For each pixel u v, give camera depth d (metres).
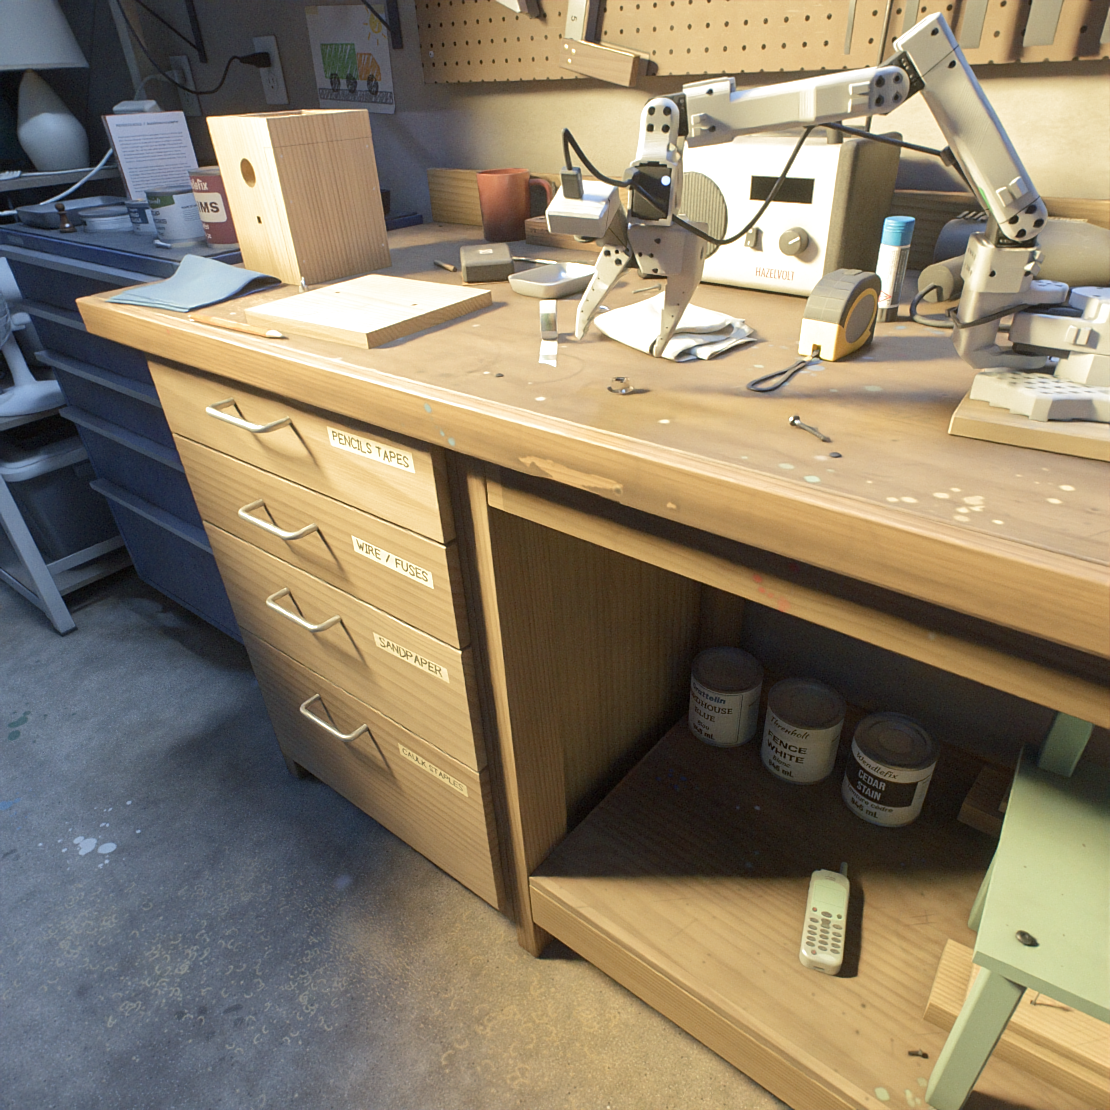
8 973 1.199
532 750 0.966
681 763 1.228
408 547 0.834
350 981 1.165
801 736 1.130
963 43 0.788
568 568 0.965
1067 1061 0.811
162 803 1.469
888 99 0.468
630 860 1.083
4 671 1.824
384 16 1.310
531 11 1.096
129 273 1.196
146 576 1.865
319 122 0.946
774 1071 0.899
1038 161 0.859
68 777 1.535
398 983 1.159
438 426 0.659
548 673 0.935
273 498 0.979
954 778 1.179
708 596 1.299
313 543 0.967
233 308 0.924
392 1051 1.079
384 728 1.092
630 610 1.129
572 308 0.860
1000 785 1.117
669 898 1.031
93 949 1.226
